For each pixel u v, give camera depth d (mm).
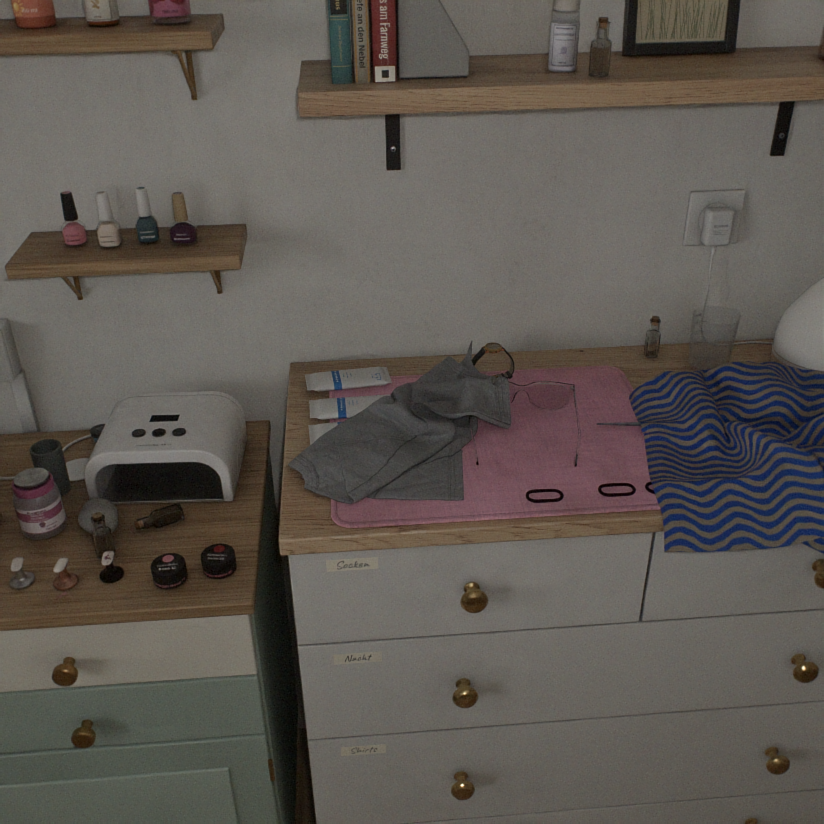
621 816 1397
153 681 1186
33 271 1203
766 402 1222
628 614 1177
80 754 1238
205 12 1178
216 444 1264
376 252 1366
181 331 1406
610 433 1231
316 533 1062
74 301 1366
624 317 1456
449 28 1072
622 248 1395
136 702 1195
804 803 1419
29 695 1173
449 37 1077
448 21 1067
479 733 1272
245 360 1441
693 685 1257
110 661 1154
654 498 1105
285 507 1105
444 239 1364
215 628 1140
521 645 1190
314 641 1156
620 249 1396
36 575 1156
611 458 1180
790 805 1418
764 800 1406
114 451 1237
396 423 1226
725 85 1082
